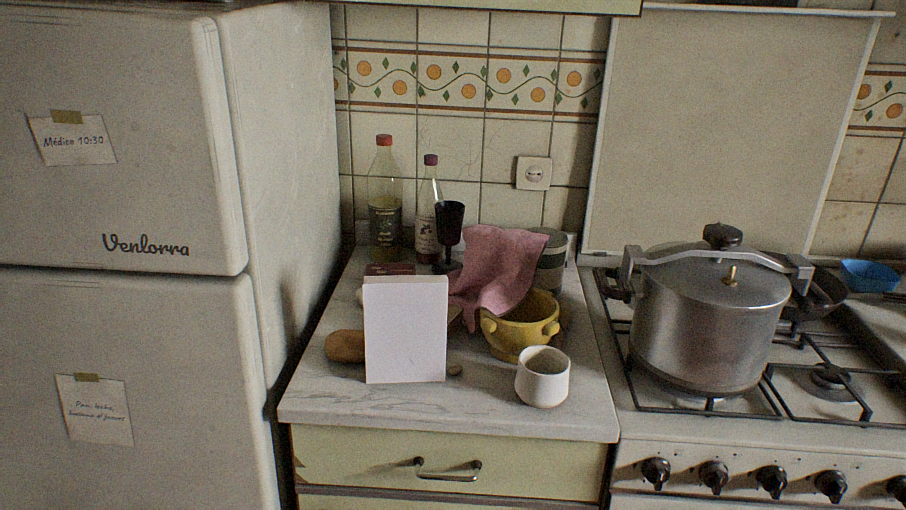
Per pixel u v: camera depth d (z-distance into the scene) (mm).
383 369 969
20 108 724
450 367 1000
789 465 941
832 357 1138
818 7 1193
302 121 1054
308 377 986
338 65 1279
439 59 1265
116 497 1008
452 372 997
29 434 953
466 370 1020
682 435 930
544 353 982
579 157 1344
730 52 1214
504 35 1239
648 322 977
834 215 1379
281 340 1006
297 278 1076
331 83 1236
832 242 1409
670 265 964
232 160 770
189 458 963
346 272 1315
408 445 973
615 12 914
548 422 914
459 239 1287
